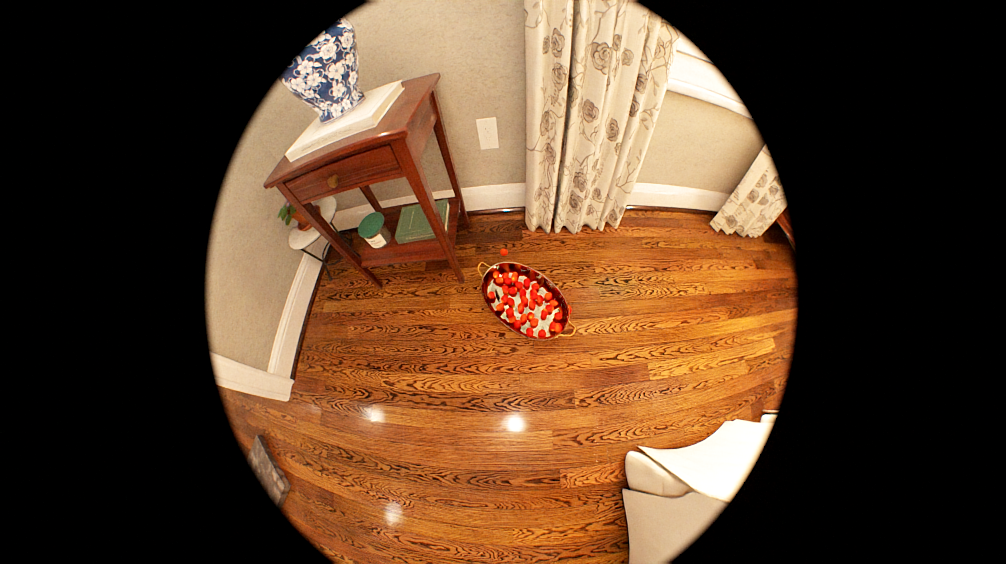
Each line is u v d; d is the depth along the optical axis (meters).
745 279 0.774
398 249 0.793
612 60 0.391
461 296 0.872
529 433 0.647
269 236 0.693
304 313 0.883
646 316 0.766
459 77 0.562
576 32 0.363
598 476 0.567
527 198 0.851
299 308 0.853
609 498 0.533
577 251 0.912
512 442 0.640
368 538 0.509
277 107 0.496
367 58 0.465
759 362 0.612
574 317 0.794
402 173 0.456
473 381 0.732
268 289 0.695
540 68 0.436
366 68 0.491
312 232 0.725
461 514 0.553
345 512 0.546
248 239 0.589
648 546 0.348
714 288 0.777
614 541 0.468
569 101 0.535
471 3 0.379
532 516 0.537
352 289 0.940
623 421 0.628
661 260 0.859
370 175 0.448
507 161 0.836
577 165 0.698
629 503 0.476
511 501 0.563
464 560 0.484
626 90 0.462
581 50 0.382
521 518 0.537
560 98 0.492
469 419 0.680
